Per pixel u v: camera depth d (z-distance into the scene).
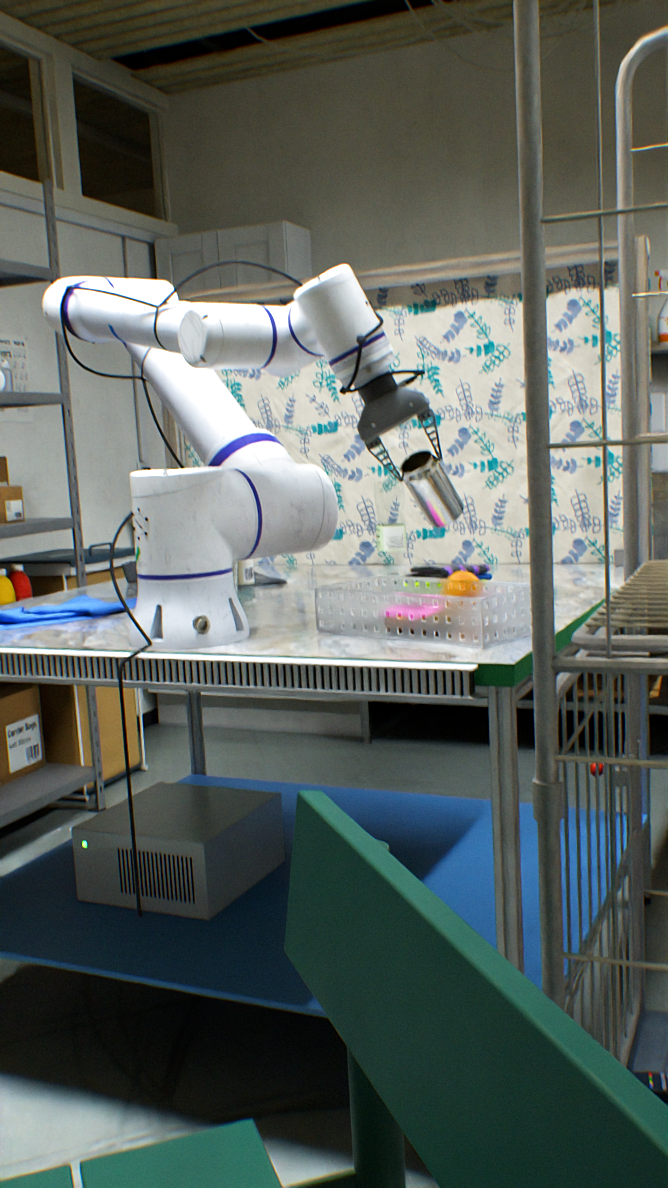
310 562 2.950
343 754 4.097
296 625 1.954
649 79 4.033
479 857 2.409
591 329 2.572
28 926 2.177
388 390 1.742
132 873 2.222
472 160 4.325
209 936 2.088
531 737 4.190
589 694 3.953
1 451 3.836
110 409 4.424
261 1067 2.050
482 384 2.695
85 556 3.669
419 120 4.383
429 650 1.655
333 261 4.610
